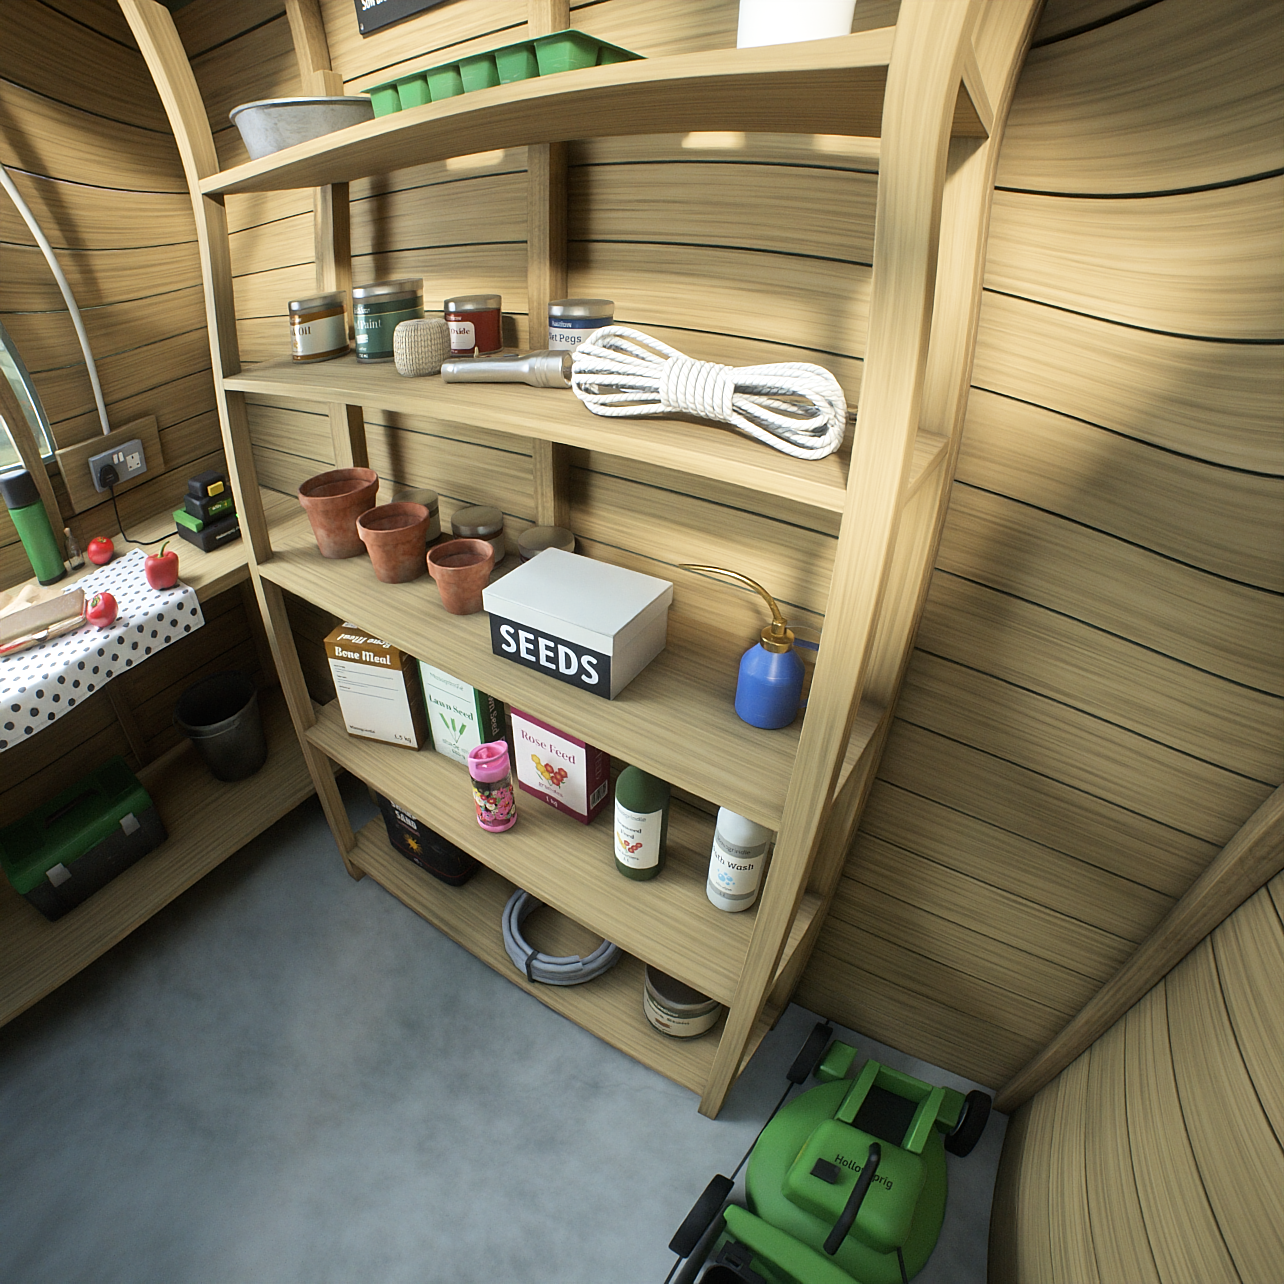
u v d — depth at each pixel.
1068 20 0.490
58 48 1.091
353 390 0.804
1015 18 0.451
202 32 1.103
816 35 0.428
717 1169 1.121
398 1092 1.237
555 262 0.907
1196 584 0.630
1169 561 0.642
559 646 0.885
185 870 1.424
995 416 0.705
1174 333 0.542
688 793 1.312
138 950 1.427
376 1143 1.130
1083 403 0.632
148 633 1.130
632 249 0.864
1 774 1.363
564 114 0.569
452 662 0.947
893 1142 1.008
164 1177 1.029
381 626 1.021
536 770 1.242
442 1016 1.407
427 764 1.353
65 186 1.126
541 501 1.123
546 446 1.062
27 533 1.166
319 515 1.143
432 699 1.301
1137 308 0.548
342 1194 1.032
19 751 1.389
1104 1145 0.779
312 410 1.461
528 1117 1.217
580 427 0.636
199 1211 0.992
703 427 0.642
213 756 1.612
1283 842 0.644
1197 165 0.485
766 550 0.978
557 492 1.108
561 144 0.809
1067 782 0.845
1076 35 0.496
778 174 0.701
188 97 0.756
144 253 1.271
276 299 1.362
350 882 1.704
